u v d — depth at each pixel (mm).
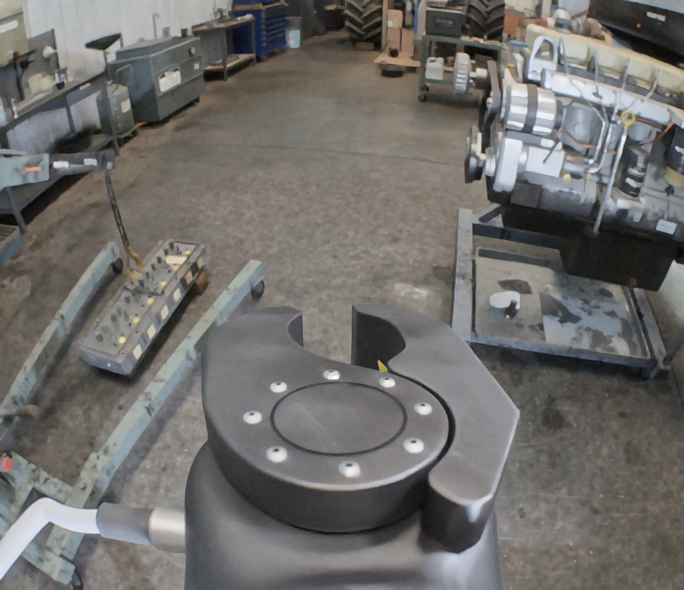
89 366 1825
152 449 1534
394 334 131
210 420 80
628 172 1193
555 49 1102
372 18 6952
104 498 1347
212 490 75
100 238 2636
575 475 1445
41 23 2708
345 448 73
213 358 105
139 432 1429
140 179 3282
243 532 66
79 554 1155
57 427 1555
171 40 3943
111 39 3180
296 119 4208
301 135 3853
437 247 2532
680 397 1675
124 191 3135
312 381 95
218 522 67
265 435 75
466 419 81
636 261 1474
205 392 89
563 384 1782
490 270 2158
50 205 3060
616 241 1454
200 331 1743
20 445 1455
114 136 3587
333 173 3238
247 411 83
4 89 2567
